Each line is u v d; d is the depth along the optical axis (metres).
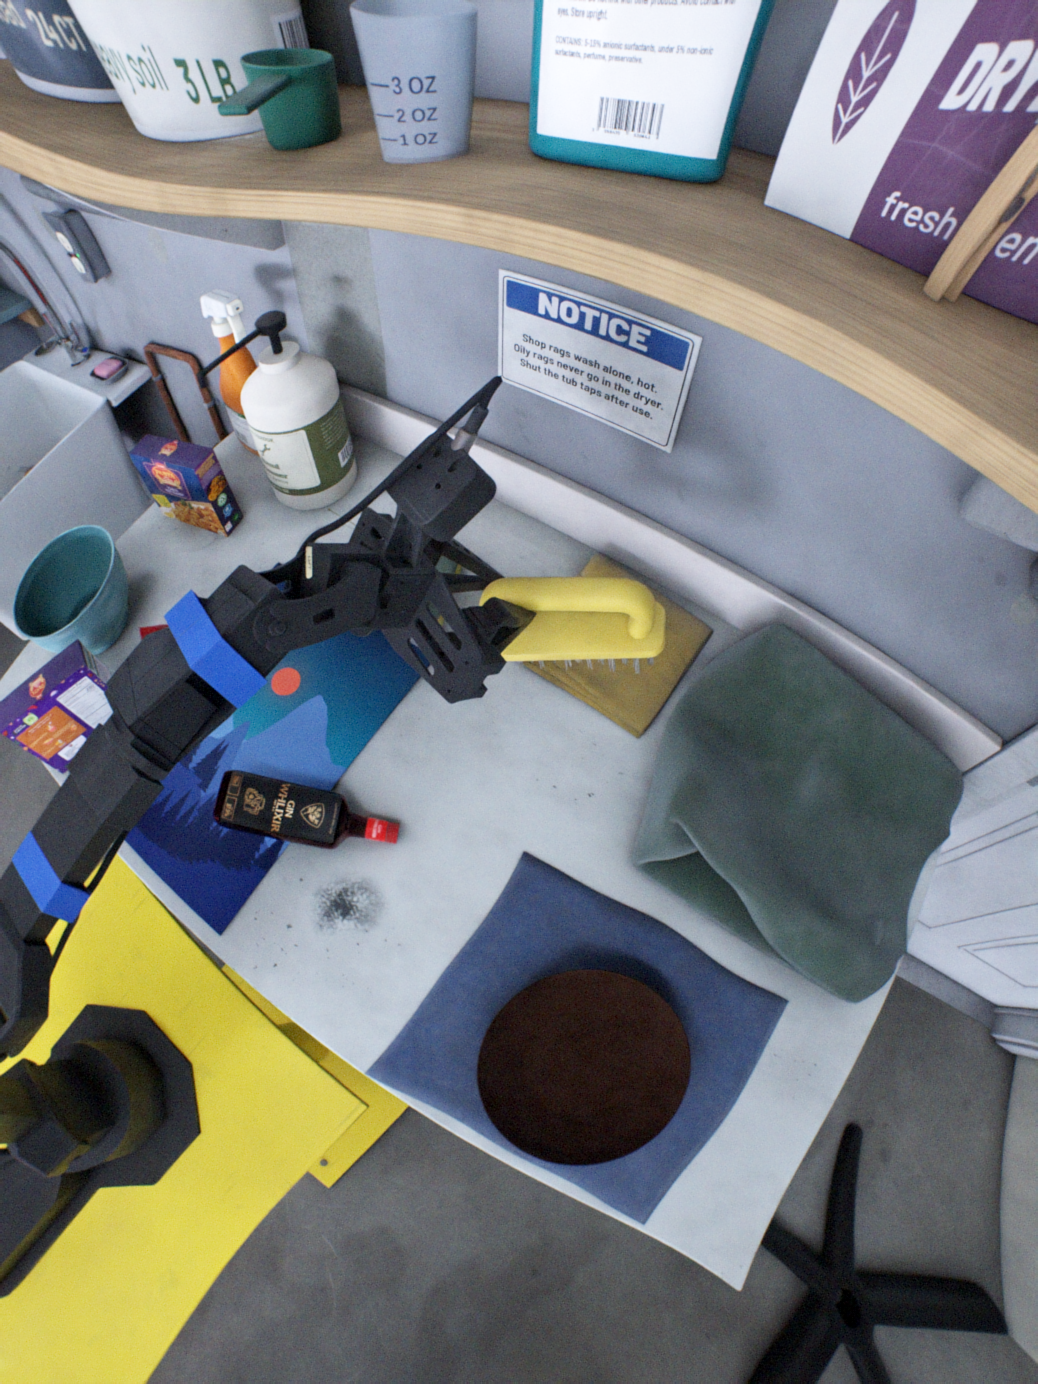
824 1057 0.483
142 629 0.601
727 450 0.528
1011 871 0.798
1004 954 1.002
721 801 0.515
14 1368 0.427
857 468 0.453
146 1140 0.490
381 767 0.616
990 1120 1.111
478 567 0.462
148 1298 0.439
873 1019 0.496
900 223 0.191
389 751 0.624
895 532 0.474
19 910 0.258
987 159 0.166
